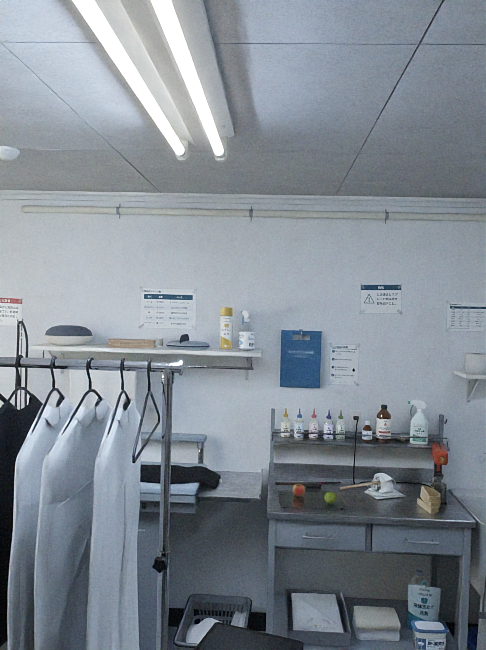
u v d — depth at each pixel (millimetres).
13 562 1223
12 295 3263
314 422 3139
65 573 1323
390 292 3157
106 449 1263
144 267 3221
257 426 3219
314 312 3183
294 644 2409
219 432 3231
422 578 3051
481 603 2715
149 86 1493
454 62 1384
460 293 3141
